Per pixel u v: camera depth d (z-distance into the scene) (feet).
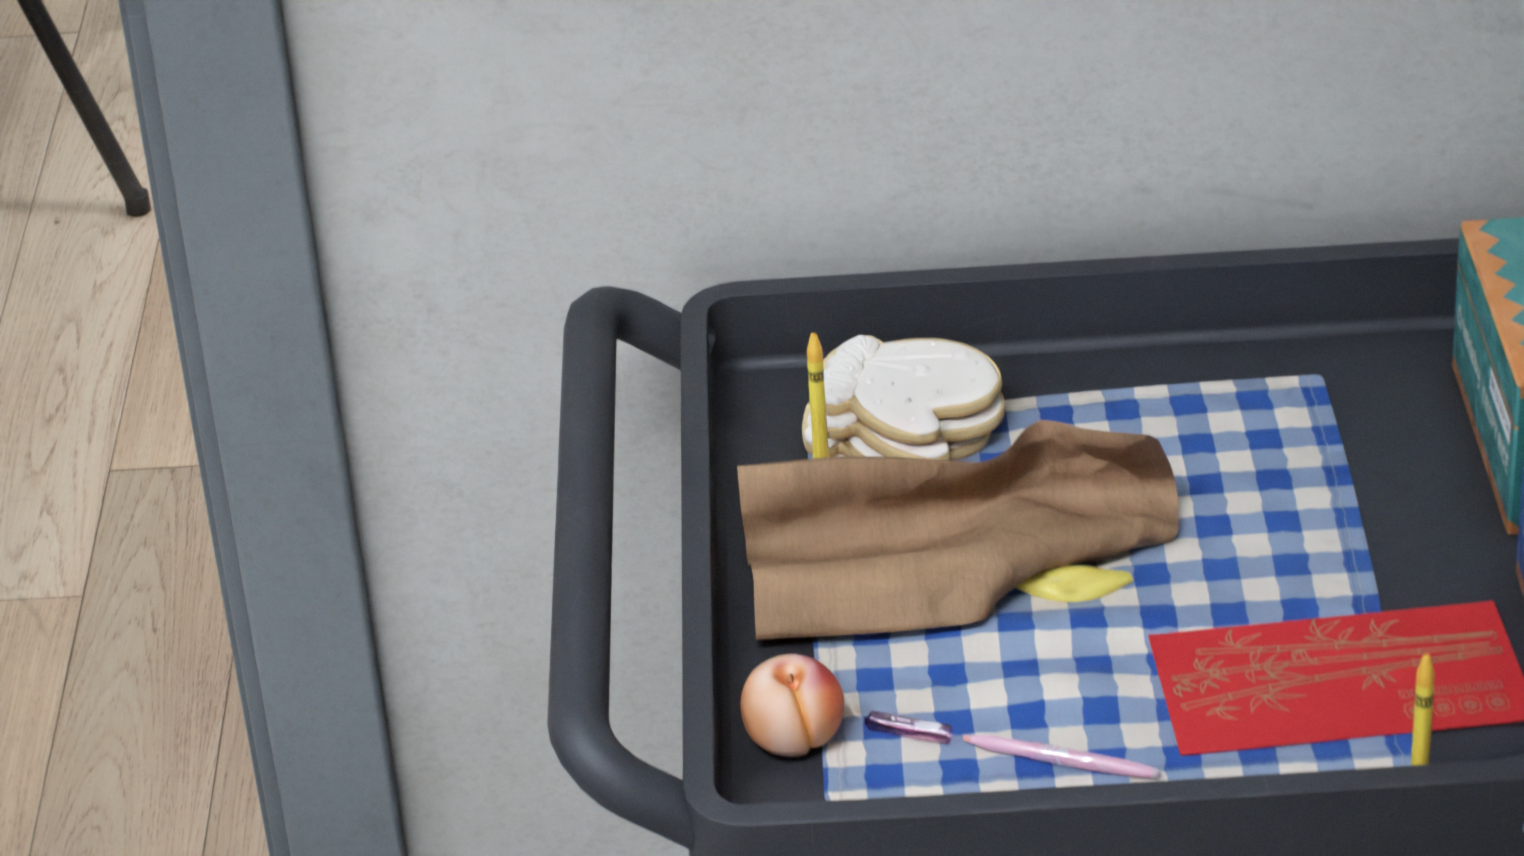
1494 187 6.523
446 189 6.509
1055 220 6.557
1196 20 6.328
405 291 6.631
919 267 6.611
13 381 11.315
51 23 11.728
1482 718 5.580
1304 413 6.274
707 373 6.241
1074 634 5.811
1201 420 6.278
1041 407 6.341
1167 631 5.811
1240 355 6.435
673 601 7.036
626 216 6.545
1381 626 5.779
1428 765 5.287
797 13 6.315
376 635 7.077
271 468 6.790
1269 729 5.593
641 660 7.117
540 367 6.727
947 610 5.806
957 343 6.325
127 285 11.725
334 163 6.477
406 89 6.393
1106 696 5.678
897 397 6.203
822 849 5.314
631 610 7.048
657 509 6.912
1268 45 6.357
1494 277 6.042
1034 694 5.693
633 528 6.937
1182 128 6.450
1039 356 6.474
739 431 6.348
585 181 6.503
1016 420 6.315
